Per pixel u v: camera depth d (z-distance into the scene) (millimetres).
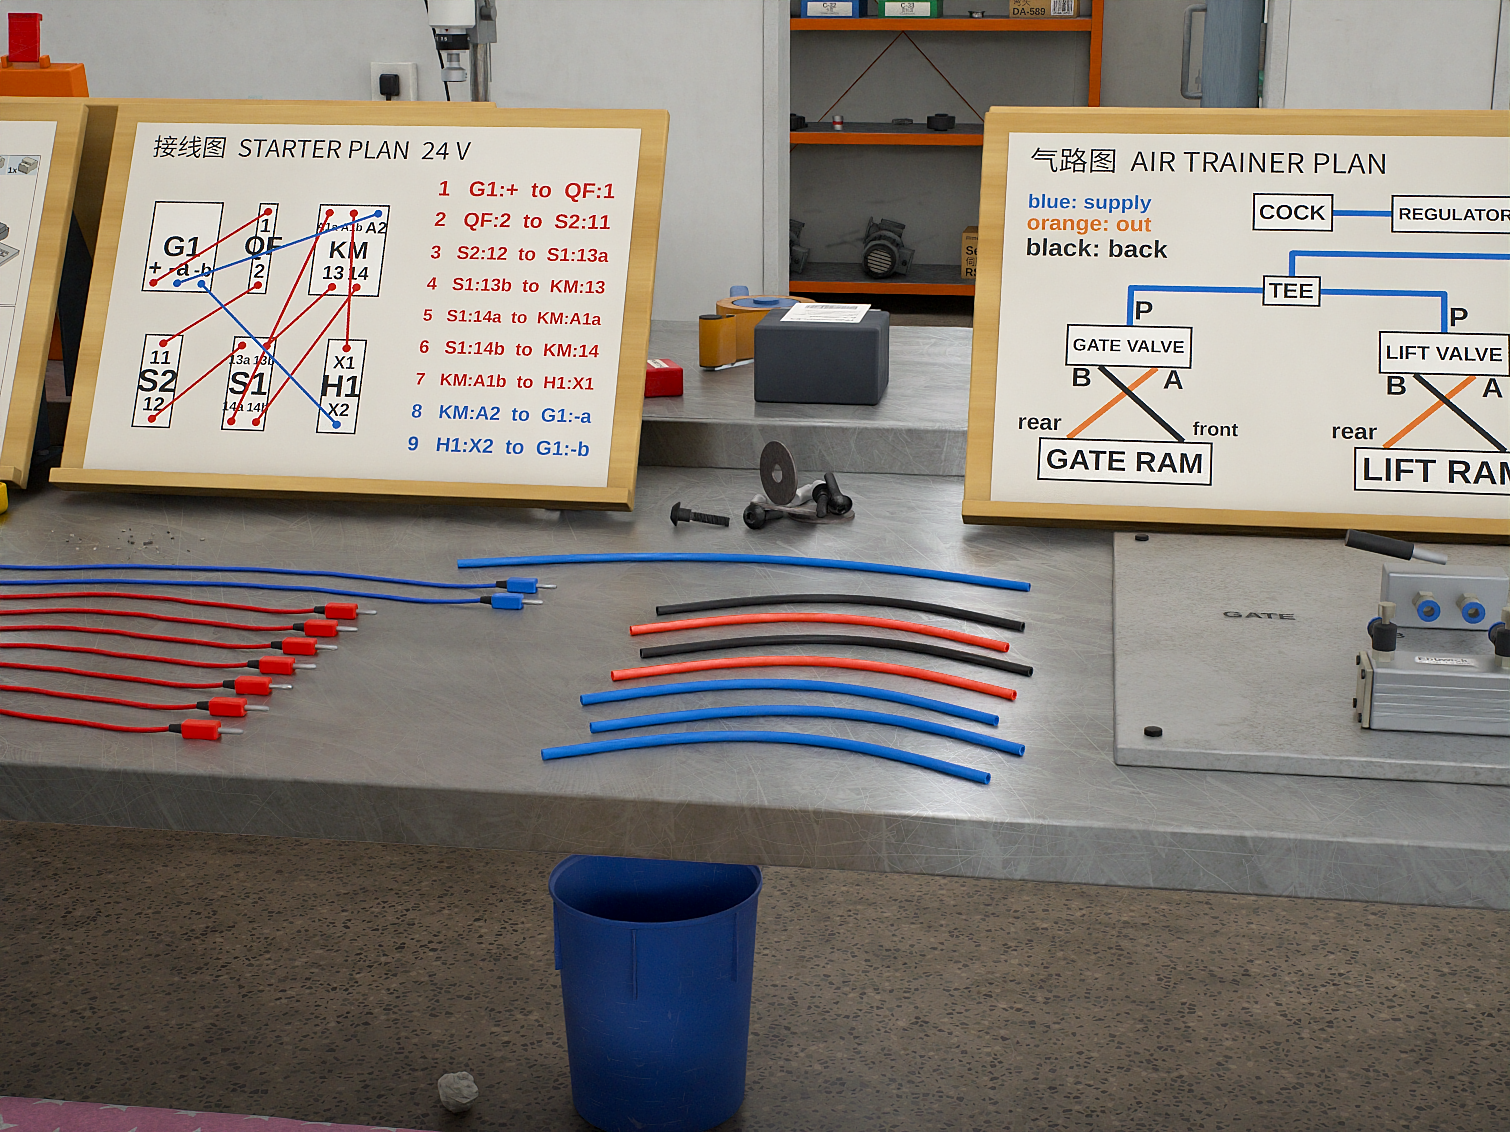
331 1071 2567
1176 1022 2684
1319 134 1651
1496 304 1598
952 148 8386
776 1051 2612
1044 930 2937
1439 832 1063
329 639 1366
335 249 1735
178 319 1737
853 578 1500
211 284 1741
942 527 1634
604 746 1168
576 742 1185
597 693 1247
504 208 1725
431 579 1498
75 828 3287
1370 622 1189
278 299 1730
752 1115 2468
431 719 1221
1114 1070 2568
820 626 1391
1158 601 1403
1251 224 1639
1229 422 1602
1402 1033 2657
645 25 4298
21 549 1575
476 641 1361
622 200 1713
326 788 1134
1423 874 1056
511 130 1742
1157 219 1650
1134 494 1597
